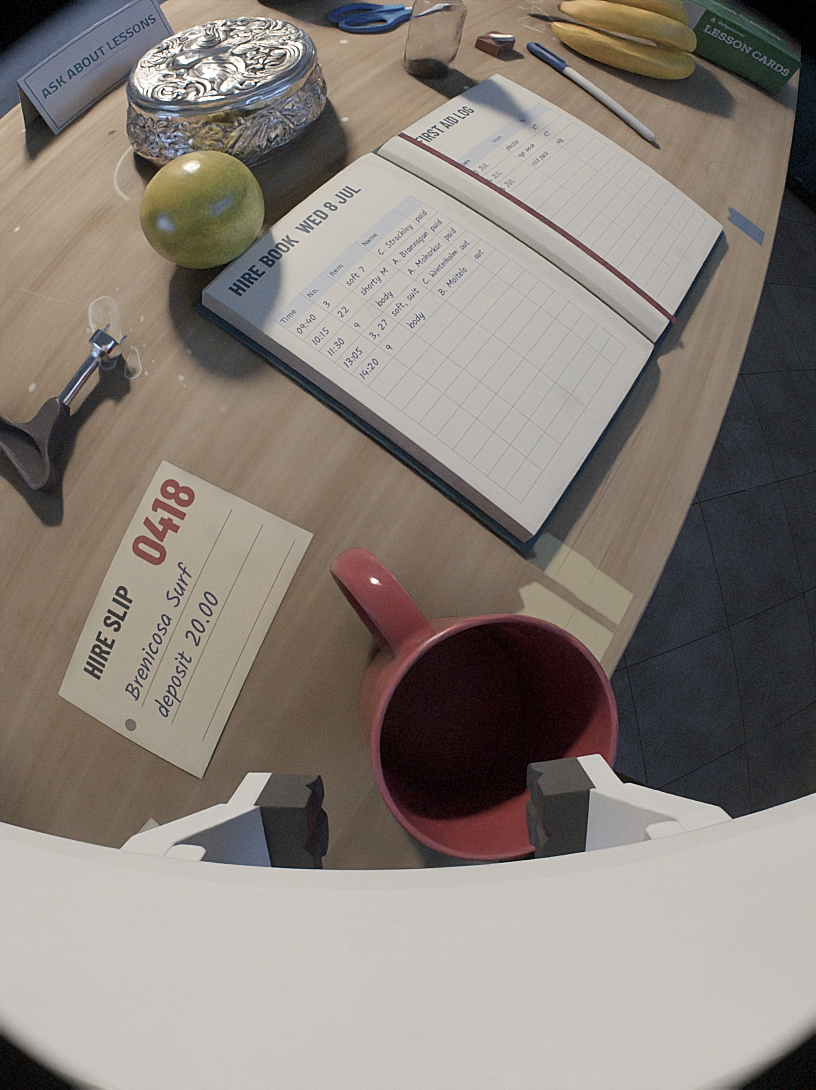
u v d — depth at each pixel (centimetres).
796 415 141.9
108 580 24.8
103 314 26.6
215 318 27.0
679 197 32.1
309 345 26.4
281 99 24.9
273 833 8.9
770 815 5.4
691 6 32.4
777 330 146.1
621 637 27.7
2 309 25.8
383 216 28.0
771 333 145.4
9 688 23.3
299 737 25.1
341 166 29.8
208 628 25.2
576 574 27.8
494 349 27.6
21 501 24.7
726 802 122.1
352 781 25.1
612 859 5.3
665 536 28.9
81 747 23.5
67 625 24.2
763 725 126.3
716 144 35.7
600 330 28.7
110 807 23.2
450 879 5.3
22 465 24.1
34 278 26.3
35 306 26.1
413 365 26.9
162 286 27.2
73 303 26.4
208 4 31.7
